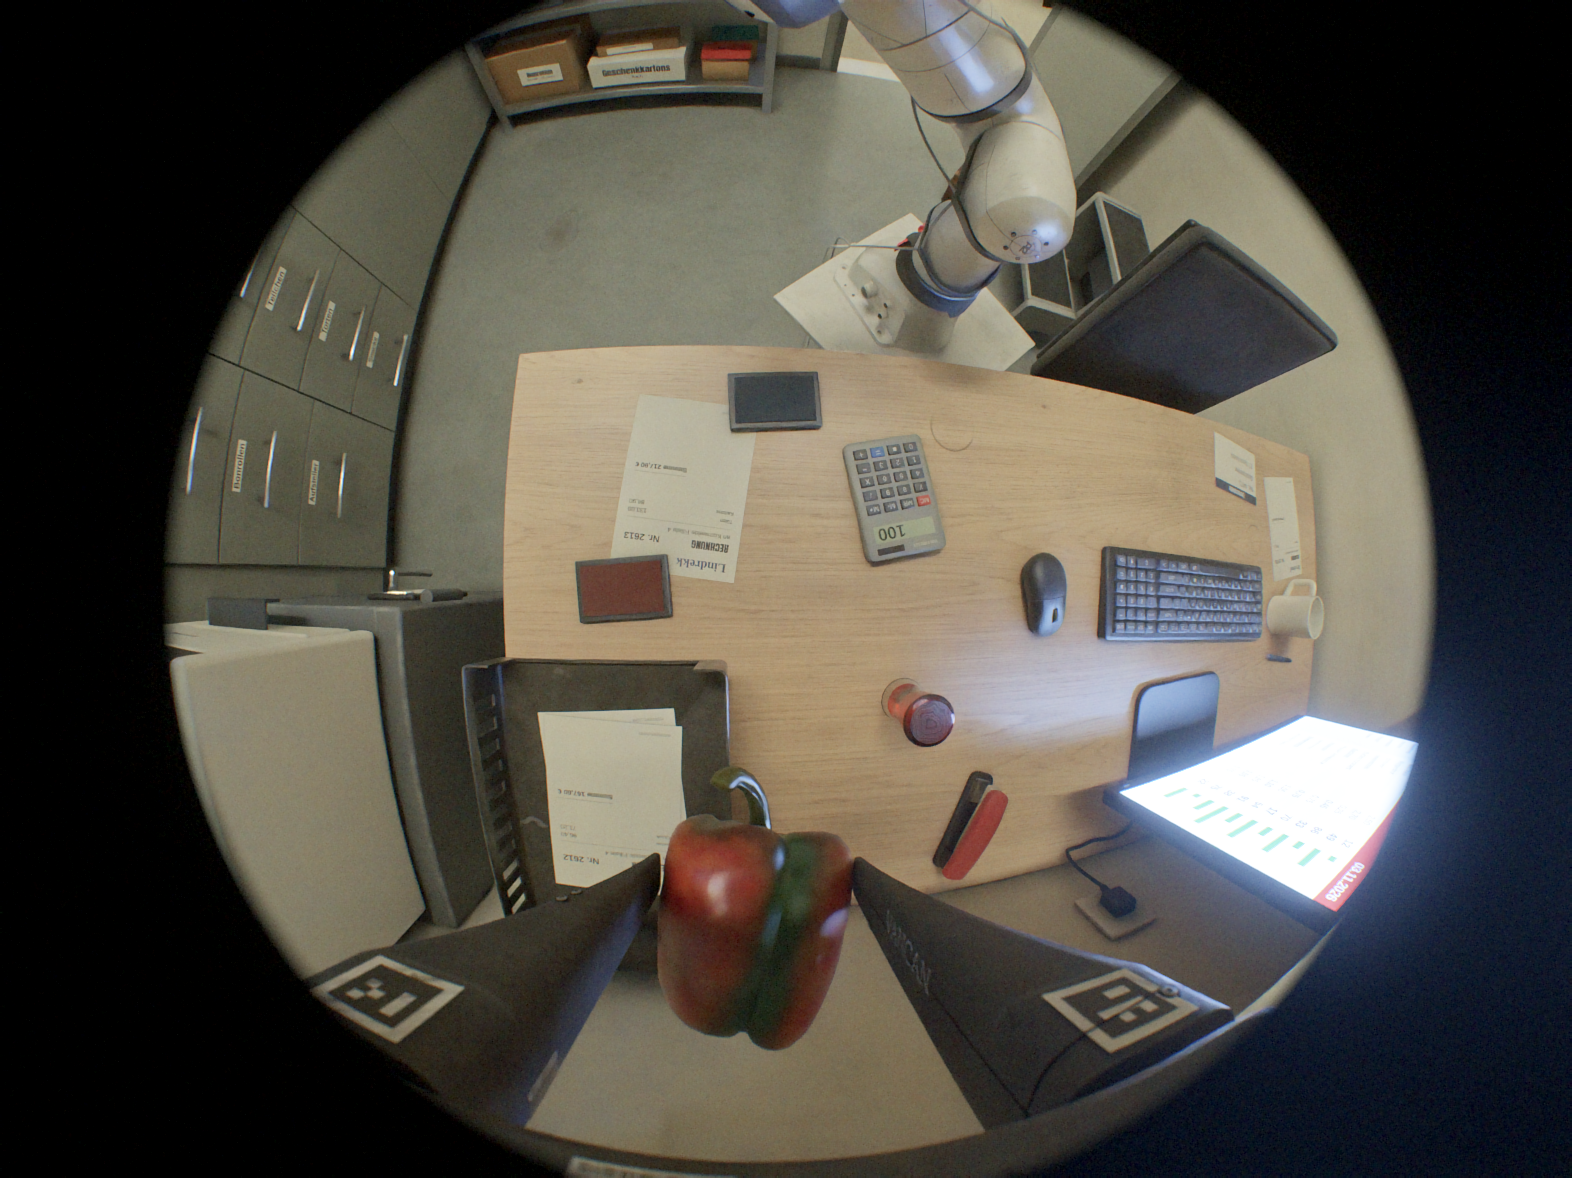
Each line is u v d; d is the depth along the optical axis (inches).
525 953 2.35
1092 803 22.31
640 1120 8.31
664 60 37.34
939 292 20.45
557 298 45.52
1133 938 15.06
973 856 19.18
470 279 43.86
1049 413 21.59
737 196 47.86
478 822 19.23
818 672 20.26
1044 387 21.55
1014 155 11.07
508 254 44.42
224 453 17.92
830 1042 12.30
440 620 17.90
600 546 19.04
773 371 19.85
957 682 21.08
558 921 3.00
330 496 31.09
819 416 19.77
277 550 24.82
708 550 19.60
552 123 44.10
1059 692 21.82
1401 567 17.20
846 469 20.18
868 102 49.81
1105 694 22.23
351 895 10.43
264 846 7.18
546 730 16.19
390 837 13.62
